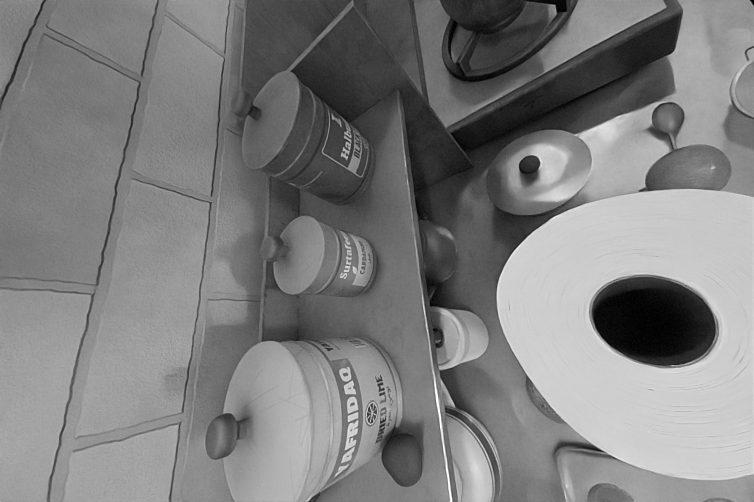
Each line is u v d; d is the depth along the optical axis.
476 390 0.430
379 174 0.323
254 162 0.267
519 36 0.408
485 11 0.362
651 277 0.139
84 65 0.299
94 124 0.294
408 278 0.271
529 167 0.353
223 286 0.351
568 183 0.347
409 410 0.244
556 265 0.160
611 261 0.147
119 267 0.280
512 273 0.173
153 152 0.329
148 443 0.267
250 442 0.185
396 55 0.690
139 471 0.259
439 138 0.423
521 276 0.170
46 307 0.239
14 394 0.215
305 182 0.291
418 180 0.531
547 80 0.375
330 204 0.370
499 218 0.457
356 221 0.332
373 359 0.244
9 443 0.207
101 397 0.251
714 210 0.129
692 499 0.286
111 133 0.303
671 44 0.339
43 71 0.273
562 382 0.150
